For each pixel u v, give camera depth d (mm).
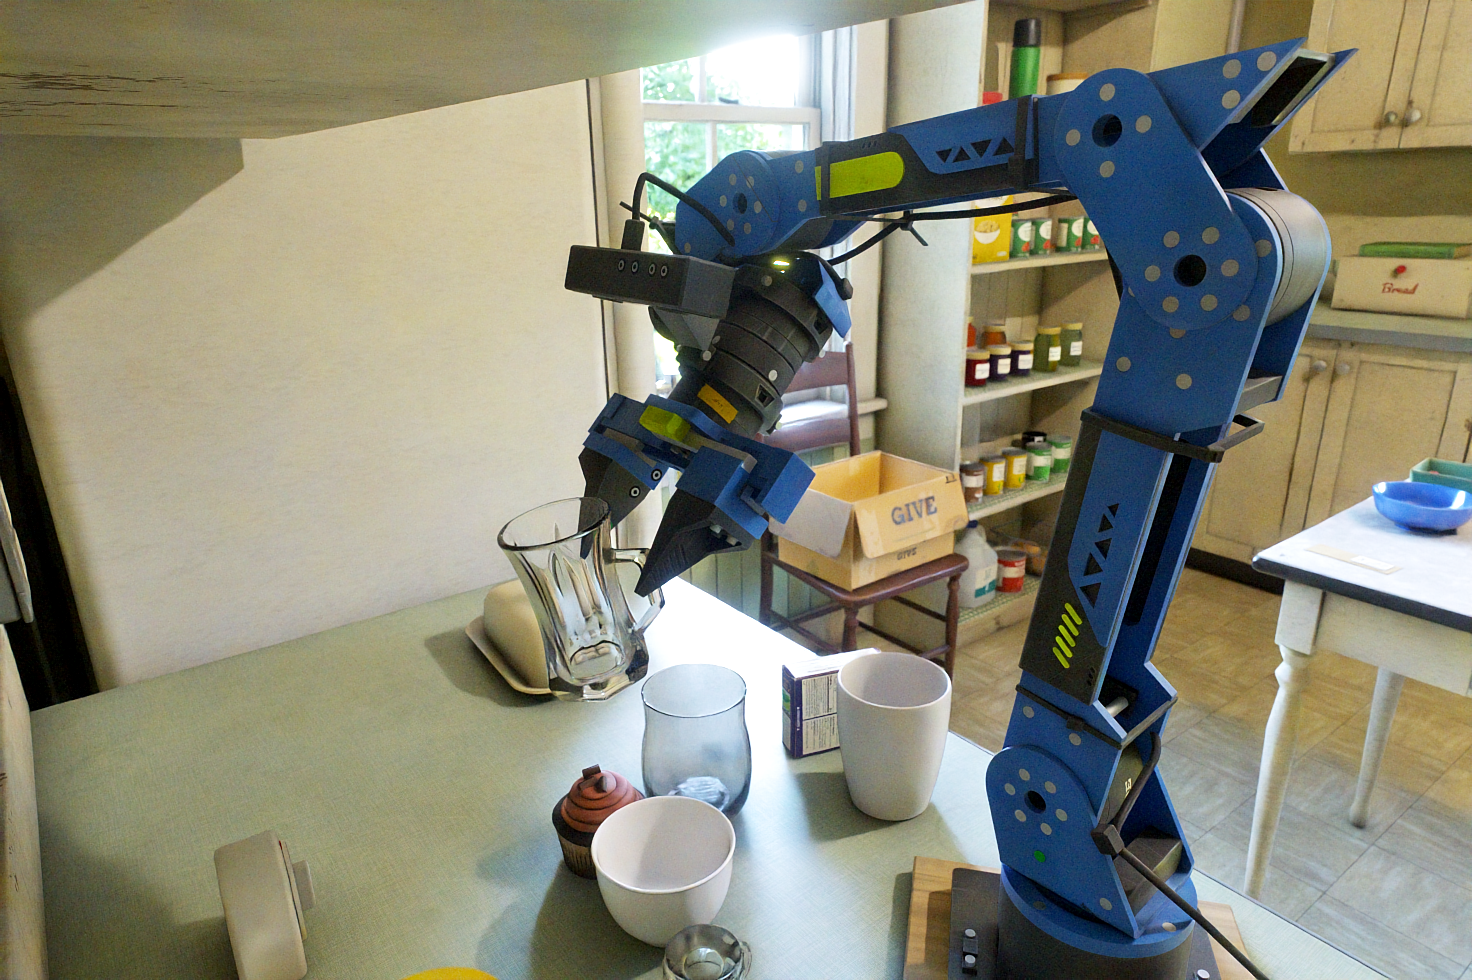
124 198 820
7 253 784
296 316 925
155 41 291
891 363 2653
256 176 875
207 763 763
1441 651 1390
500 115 998
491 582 1127
